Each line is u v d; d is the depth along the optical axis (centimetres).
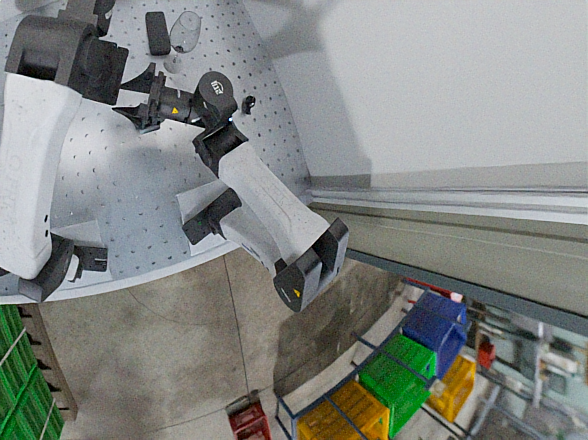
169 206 60.5
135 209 60.4
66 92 17.0
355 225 62.5
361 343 90.5
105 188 61.7
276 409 83.6
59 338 106.4
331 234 17.8
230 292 113.4
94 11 22.3
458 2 11.4
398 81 26.3
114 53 34.1
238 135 33.7
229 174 31.1
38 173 17.0
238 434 79.6
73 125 65.6
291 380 90.4
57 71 16.5
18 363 76.4
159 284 115.9
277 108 66.7
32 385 75.6
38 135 16.7
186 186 61.7
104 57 29.7
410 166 25.2
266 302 110.0
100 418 88.9
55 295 54.6
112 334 108.0
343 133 44.9
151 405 92.5
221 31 72.9
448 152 16.8
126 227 59.3
